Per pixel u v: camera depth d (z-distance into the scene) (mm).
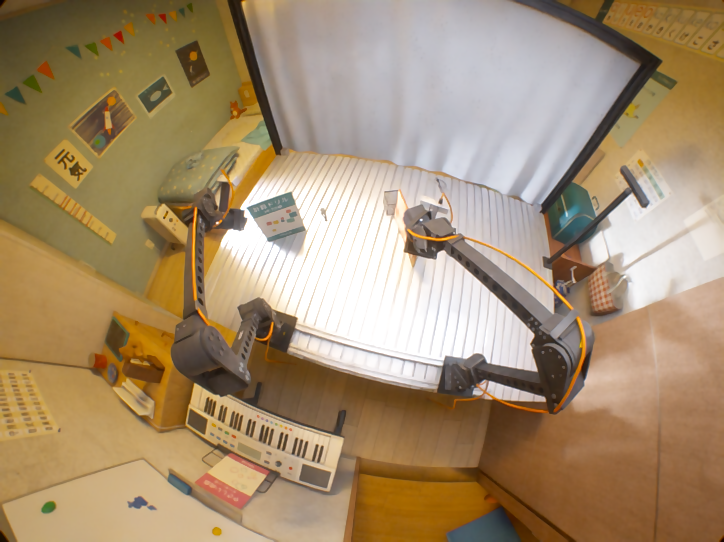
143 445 482
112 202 1204
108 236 1234
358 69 732
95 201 1023
